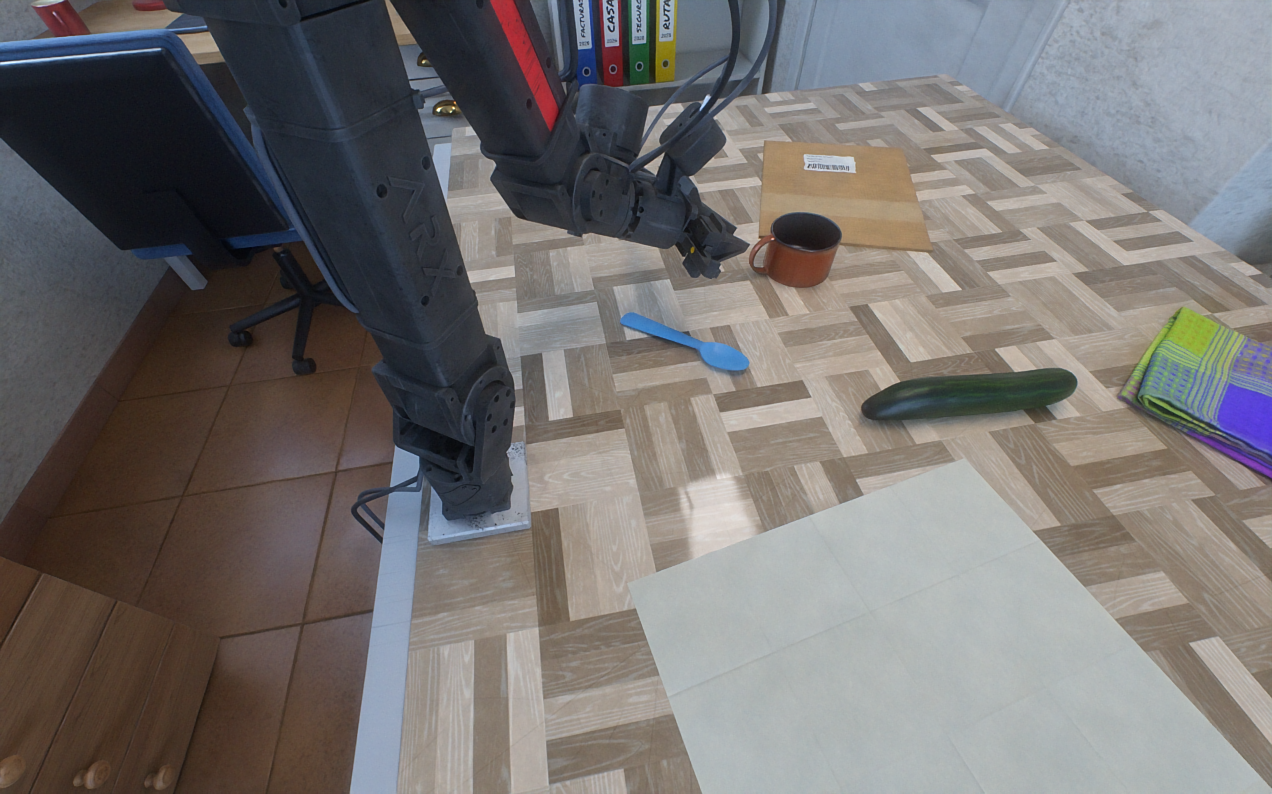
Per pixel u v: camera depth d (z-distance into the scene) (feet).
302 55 0.577
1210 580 1.224
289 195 0.803
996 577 1.244
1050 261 2.009
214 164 3.573
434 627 1.217
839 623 1.190
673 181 1.510
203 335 5.678
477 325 1.030
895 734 1.051
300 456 4.601
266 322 5.781
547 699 1.113
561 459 1.504
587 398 1.648
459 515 1.332
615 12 5.655
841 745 1.042
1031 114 3.154
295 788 3.070
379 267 0.803
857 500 1.387
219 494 4.379
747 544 1.319
